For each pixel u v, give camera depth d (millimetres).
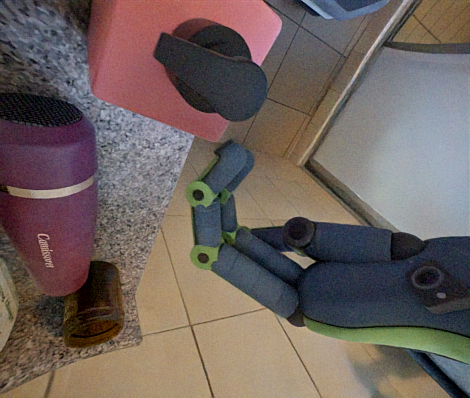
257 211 903
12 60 197
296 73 1261
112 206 314
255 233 175
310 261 787
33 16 188
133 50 112
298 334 543
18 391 323
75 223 222
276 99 1311
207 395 381
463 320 99
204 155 1110
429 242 124
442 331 102
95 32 145
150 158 293
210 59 77
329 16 956
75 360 345
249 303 556
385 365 575
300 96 1360
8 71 200
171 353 408
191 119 144
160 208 347
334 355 536
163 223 648
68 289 280
